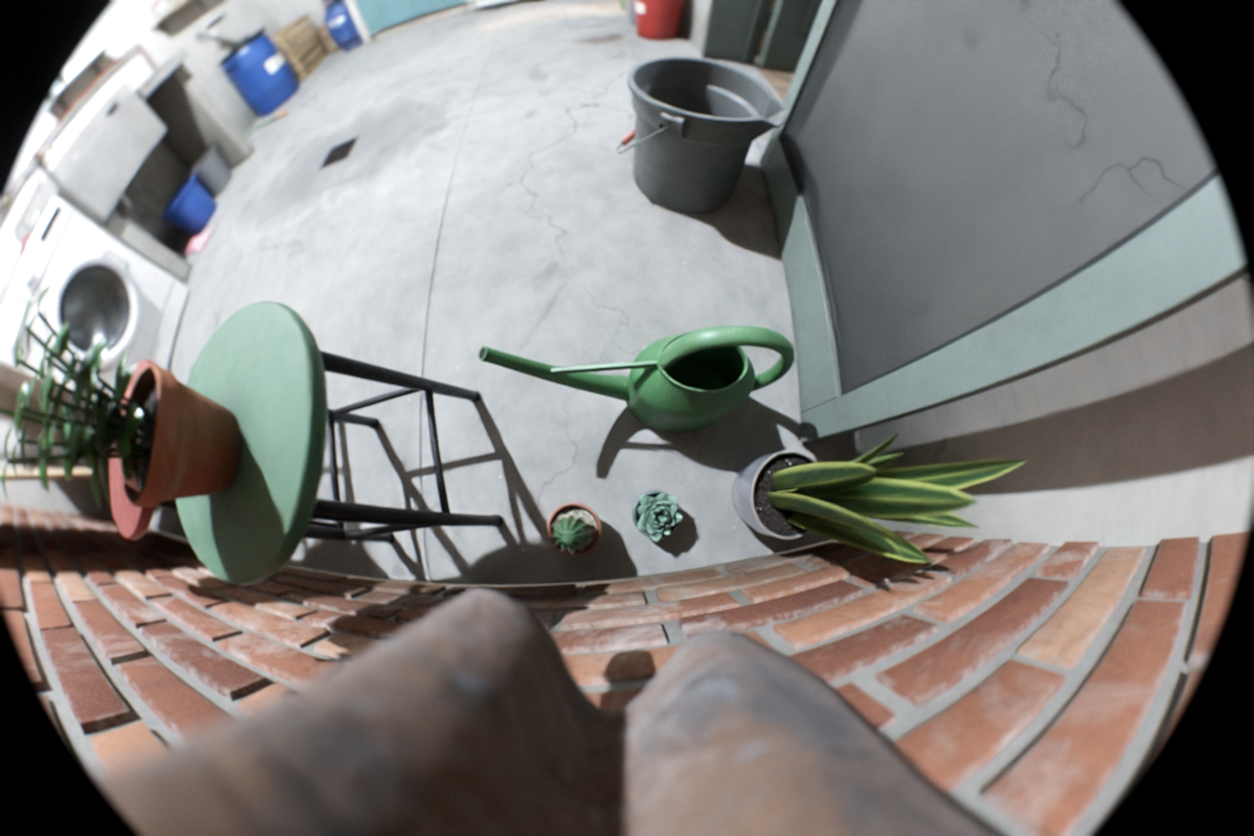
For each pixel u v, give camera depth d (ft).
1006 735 0.179
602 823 0.265
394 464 2.146
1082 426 0.586
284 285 2.534
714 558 2.021
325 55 4.389
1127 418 0.371
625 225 2.584
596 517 1.846
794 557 1.833
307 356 0.732
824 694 0.431
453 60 3.542
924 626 0.672
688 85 2.104
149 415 0.404
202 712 0.248
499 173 2.757
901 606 0.879
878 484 0.982
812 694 0.414
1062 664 0.217
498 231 2.581
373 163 2.907
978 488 1.160
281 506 0.634
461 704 0.292
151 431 0.387
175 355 2.395
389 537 1.963
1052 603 0.412
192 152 2.399
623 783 0.343
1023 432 0.899
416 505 2.084
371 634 1.064
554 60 3.377
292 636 0.852
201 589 0.941
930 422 1.518
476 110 3.069
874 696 0.509
